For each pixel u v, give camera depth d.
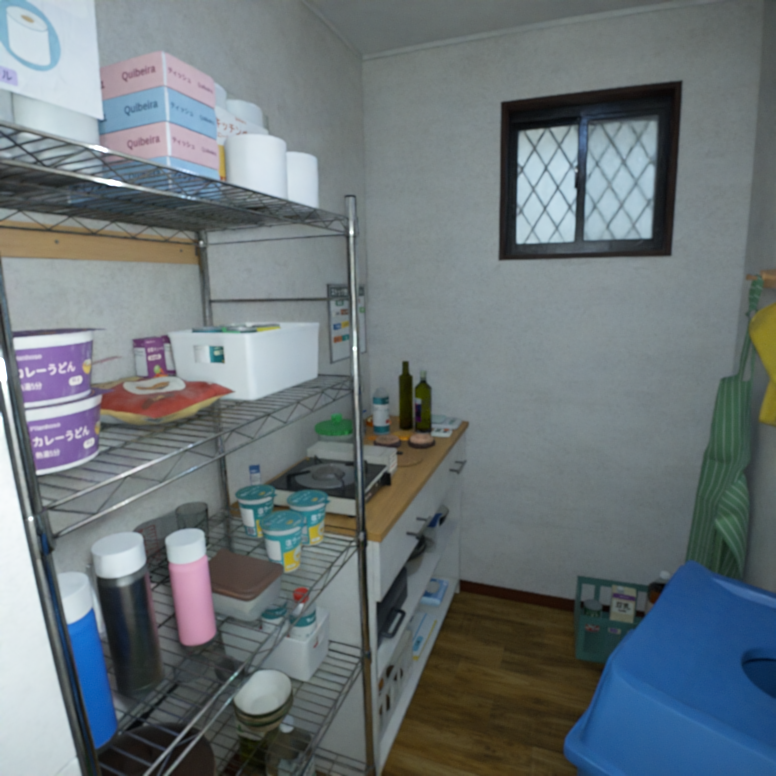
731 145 1.618
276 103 1.461
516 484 2.135
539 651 1.919
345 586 1.259
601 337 1.895
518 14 1.689
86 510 0.943
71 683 0.462
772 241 1.432
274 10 1.416
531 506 2.131
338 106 1.836
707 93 1.612
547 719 1.602
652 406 1.878
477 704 1.675
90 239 0.912
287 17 1.481
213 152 0.773
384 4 1.620
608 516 2.021
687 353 1.798
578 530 2.078
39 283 0.832
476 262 2.006
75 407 0.531
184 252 1.144
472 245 1.998
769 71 1.465
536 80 1.791
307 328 1.008
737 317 1.717
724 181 1.648
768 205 1.469
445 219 2.015
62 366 0.520
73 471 0.914
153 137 0.691
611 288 1.847
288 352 0.952
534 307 1.961
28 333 0.537
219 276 1.274
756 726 0.650
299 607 1.143
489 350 2.060
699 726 0.641
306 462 1.499
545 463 2.071
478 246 1.991
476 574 2.291
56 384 0.519
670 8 1.592
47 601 0.439
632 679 0.721
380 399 1.943
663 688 0.718
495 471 2.157
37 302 0.831
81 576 0.589
